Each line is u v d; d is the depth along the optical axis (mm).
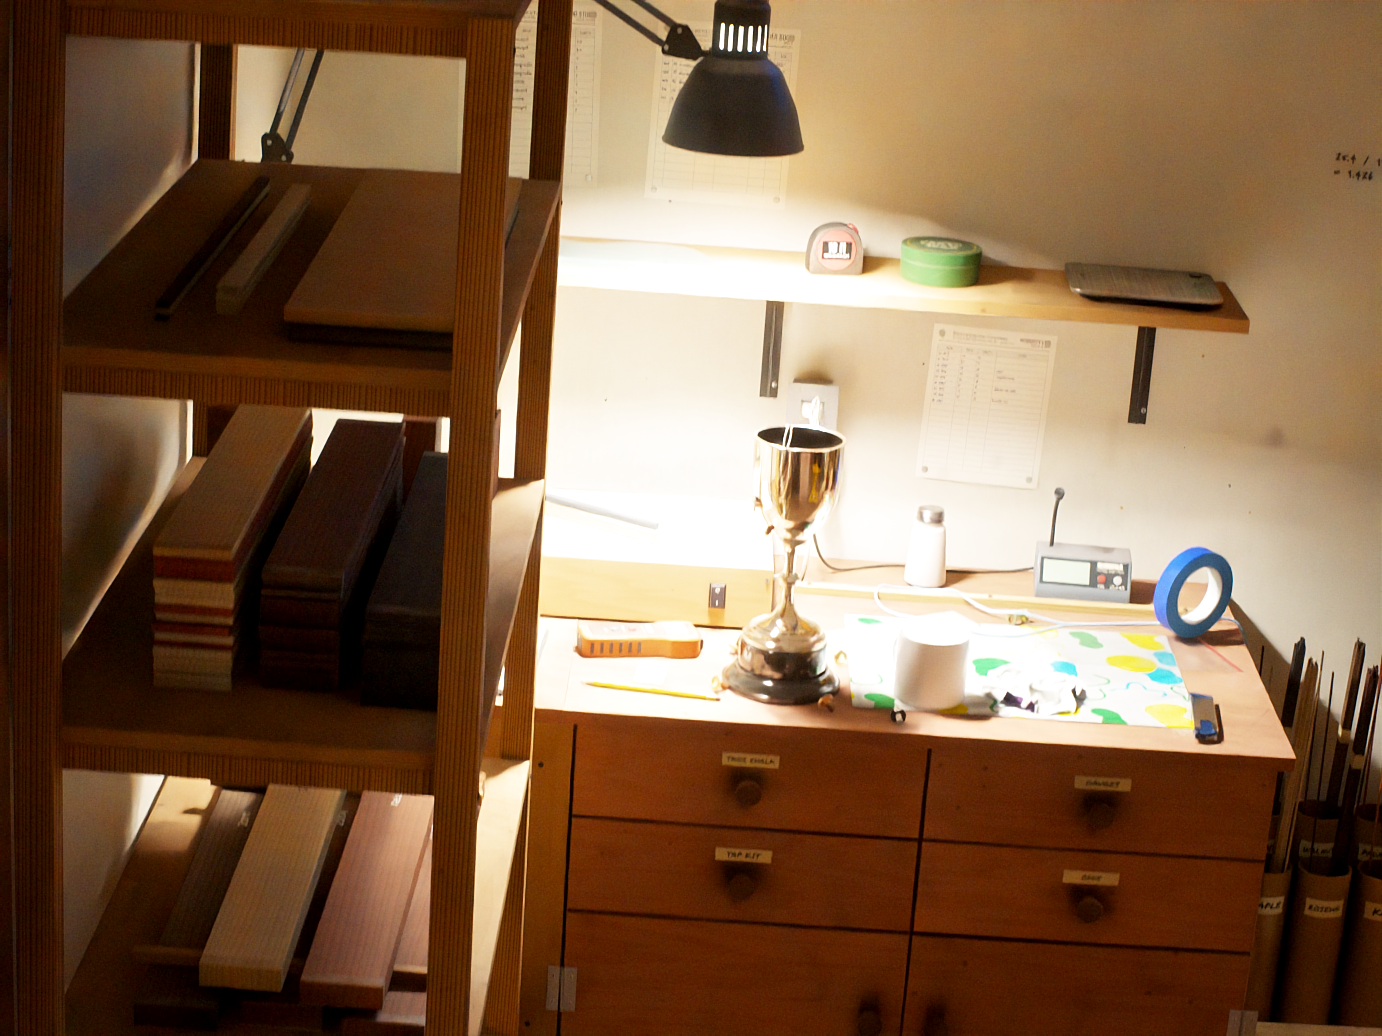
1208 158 4017
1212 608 3957
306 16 2382
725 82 3523
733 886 3622
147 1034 2759
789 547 3633
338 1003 2762
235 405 3215
